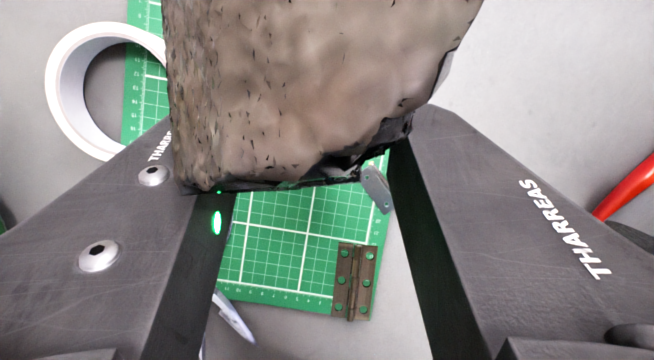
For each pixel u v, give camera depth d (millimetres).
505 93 300
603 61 296
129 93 296
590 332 56
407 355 338
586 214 75
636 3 290
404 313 331
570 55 295
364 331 334
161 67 292
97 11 289
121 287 61
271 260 319
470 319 59
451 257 66
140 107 297
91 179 81
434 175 83
